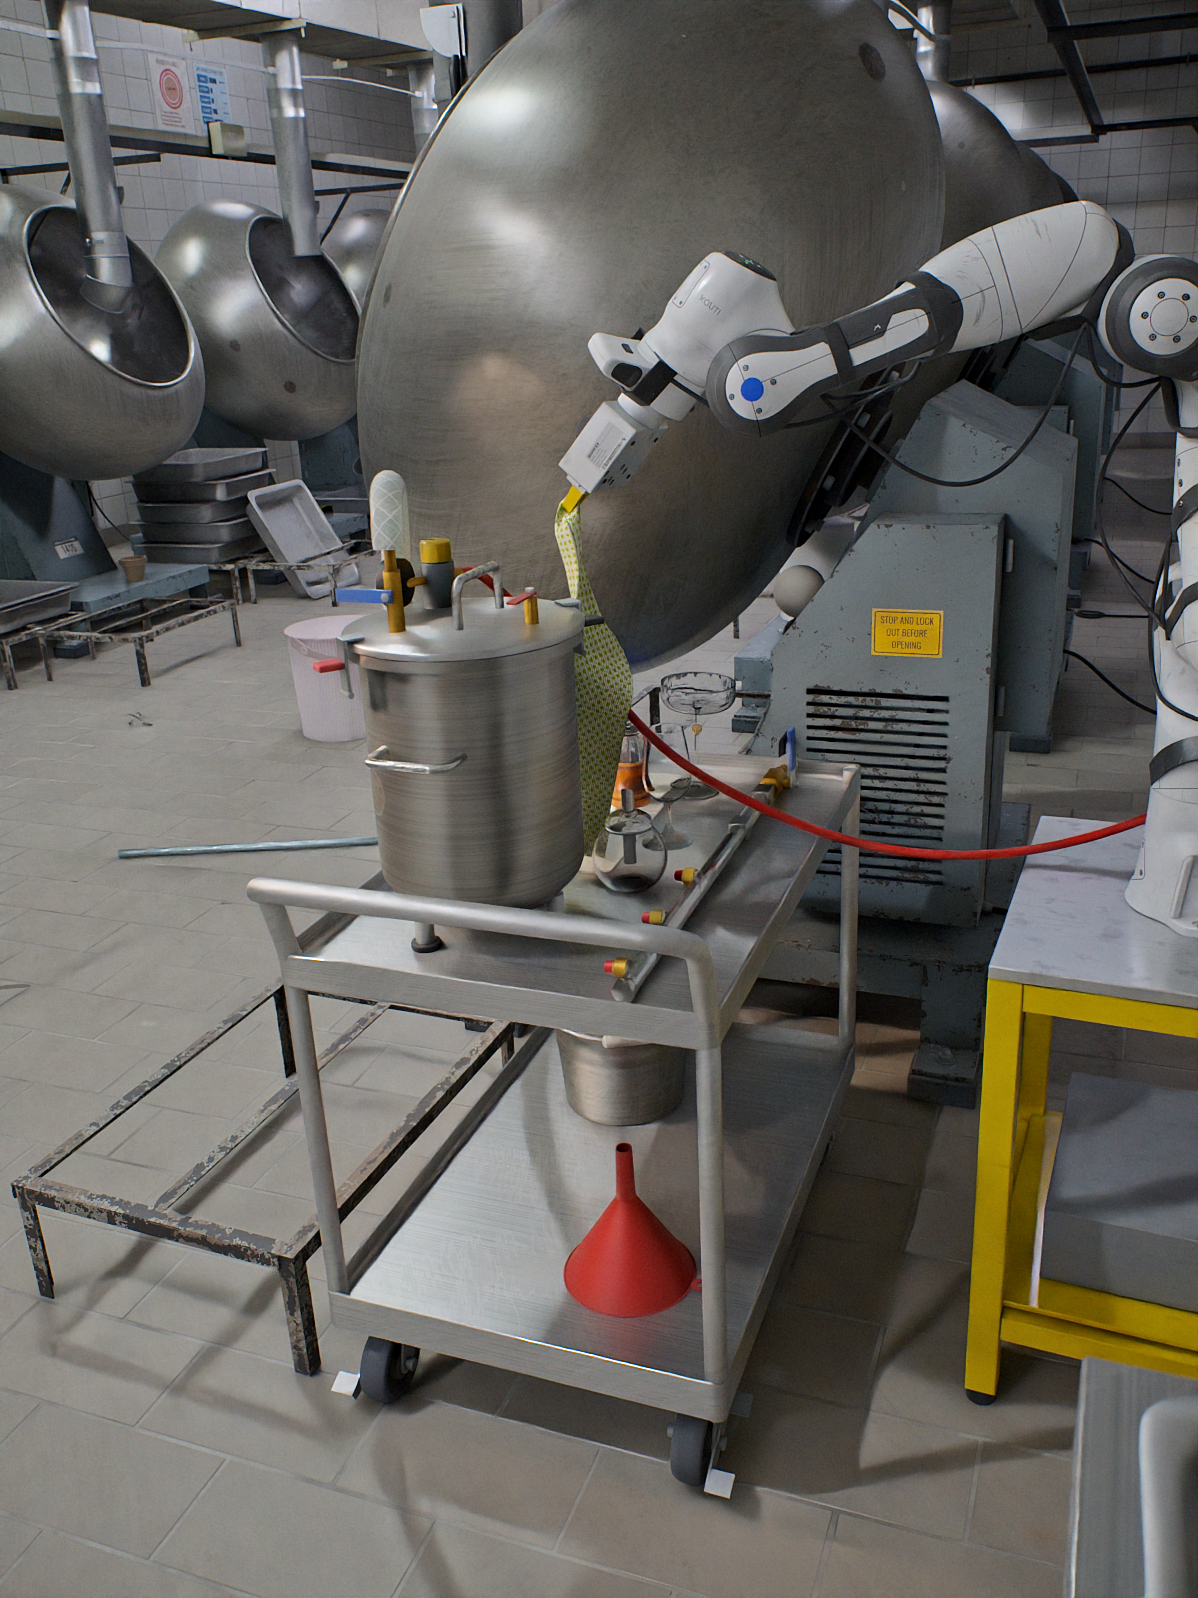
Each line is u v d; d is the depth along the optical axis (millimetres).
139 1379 1752
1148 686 4406
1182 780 1475
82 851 3488
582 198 1841
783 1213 1757
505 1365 1558
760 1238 1713
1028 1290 1616
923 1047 2311
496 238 1885
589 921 1235
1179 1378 505
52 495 5932
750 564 2286
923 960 2284
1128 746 3868
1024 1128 1942
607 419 1479
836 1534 1487
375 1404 1693
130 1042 2563
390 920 1587
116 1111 1997
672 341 1446
